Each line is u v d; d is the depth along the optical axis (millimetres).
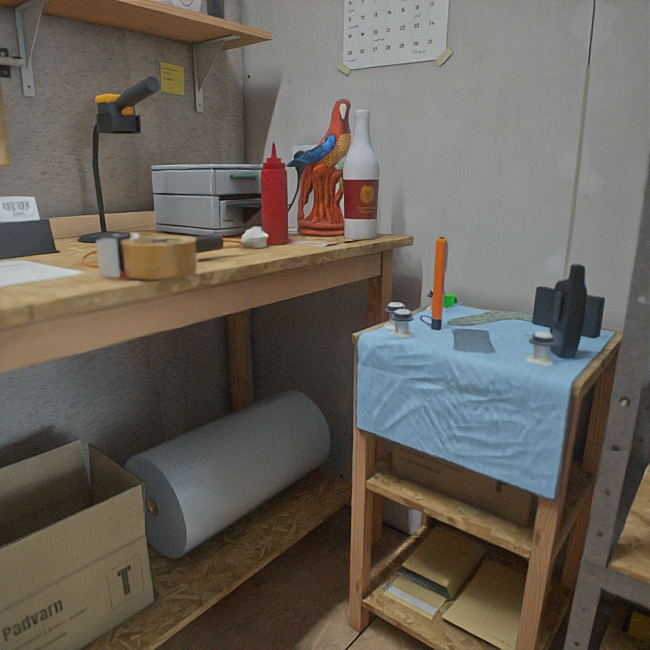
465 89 1175
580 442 1180
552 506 852
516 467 865
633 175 1003
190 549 1240
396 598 1200
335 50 1366
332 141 1196
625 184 1015
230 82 1561
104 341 742
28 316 611
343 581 1386
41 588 883
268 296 988
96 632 982
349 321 1533
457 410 915
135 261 721
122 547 996
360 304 1495
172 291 764
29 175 1172
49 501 1111
